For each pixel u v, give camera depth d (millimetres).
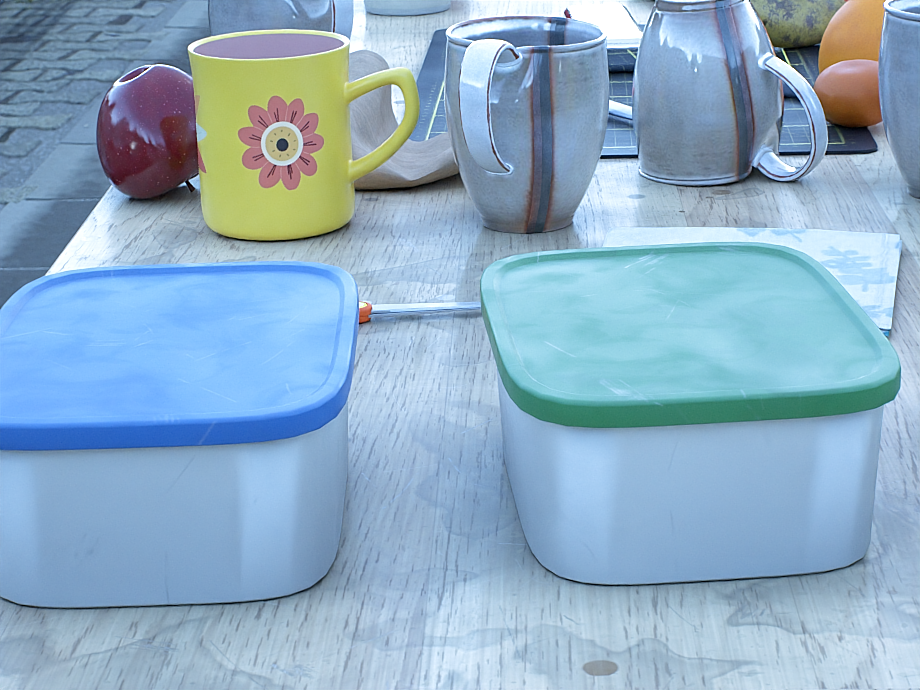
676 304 793
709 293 804
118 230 1179
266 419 687
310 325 782
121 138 1215
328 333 772
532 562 742
